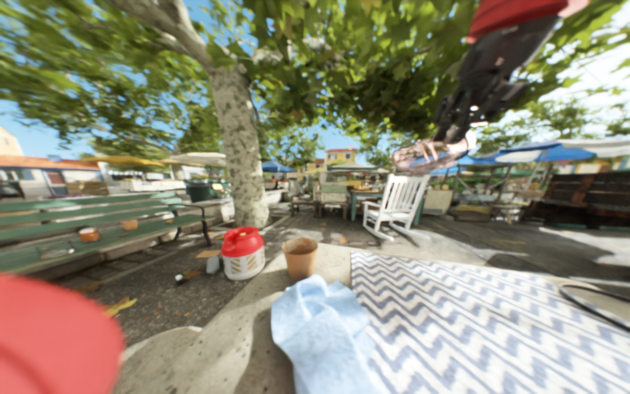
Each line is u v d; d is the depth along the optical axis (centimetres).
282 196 447.0
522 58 16.4
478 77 19.8
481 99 20.0
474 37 18.4
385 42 108.7
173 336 35.7
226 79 158.1
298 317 18.2
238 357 15.3
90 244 82.3
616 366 14.8
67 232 98.9
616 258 134.6
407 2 71.6
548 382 13.5
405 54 108.4
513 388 13.1
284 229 201.4
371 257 35.3
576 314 20.7
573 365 14.8
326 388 12.4
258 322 19.1
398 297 23.2
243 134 177.0
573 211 143.6
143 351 32.5
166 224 120.0
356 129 240.8
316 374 12.9
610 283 100.4
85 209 98.4
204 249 140.3
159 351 32.5
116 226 120.3
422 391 12.8
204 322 68.9
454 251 143.7
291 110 175.7
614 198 103.5
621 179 101.4
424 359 15.1
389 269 30.6
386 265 32.0
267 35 83.0
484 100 20.2
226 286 92.3
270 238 169.4
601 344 16.8
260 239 107.3
